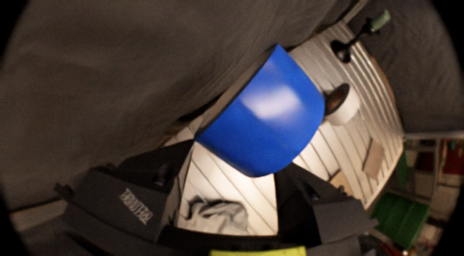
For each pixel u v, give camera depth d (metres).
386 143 0.357
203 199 0.364
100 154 0.165
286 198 0.082
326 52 0.375
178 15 0.088
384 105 0.364
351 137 0.364
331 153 0.372
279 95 0.071
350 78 0.371
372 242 0.131
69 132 0.093
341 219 0.050
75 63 0.057
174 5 0.076
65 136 0.089
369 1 0.216
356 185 0.353
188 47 0.134
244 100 0.069
